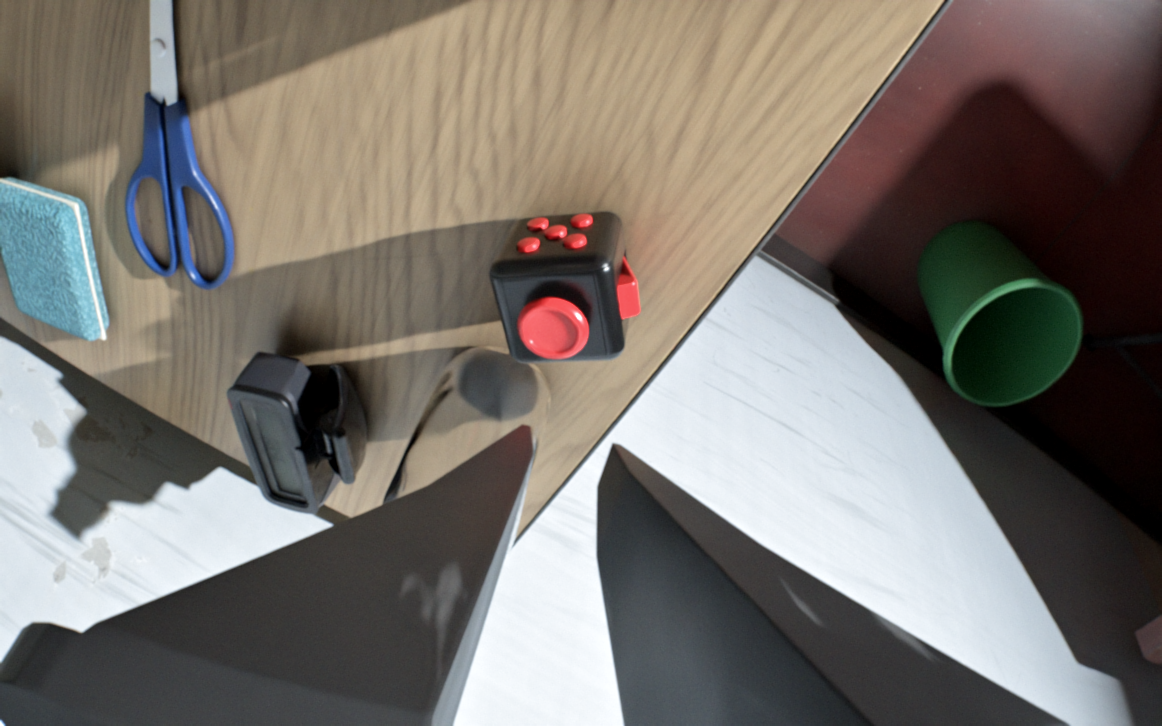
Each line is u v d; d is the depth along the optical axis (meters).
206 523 0.282
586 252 0.156
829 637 0.052
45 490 0.243
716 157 0.165
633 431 0.490
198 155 0.184
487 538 0.059
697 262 0.185
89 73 0.167
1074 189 0.806
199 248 0.208
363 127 0.173
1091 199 0.808
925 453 0.729
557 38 0.151
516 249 0.164
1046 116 0.751
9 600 0.202
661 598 0.076
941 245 0.870
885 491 0.618
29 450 0.249
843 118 0.152
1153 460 1.099
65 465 0.257
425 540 0.055
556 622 0.345
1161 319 0.899
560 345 0.163
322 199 0.189
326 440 0.230
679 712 0.066
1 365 0.265
